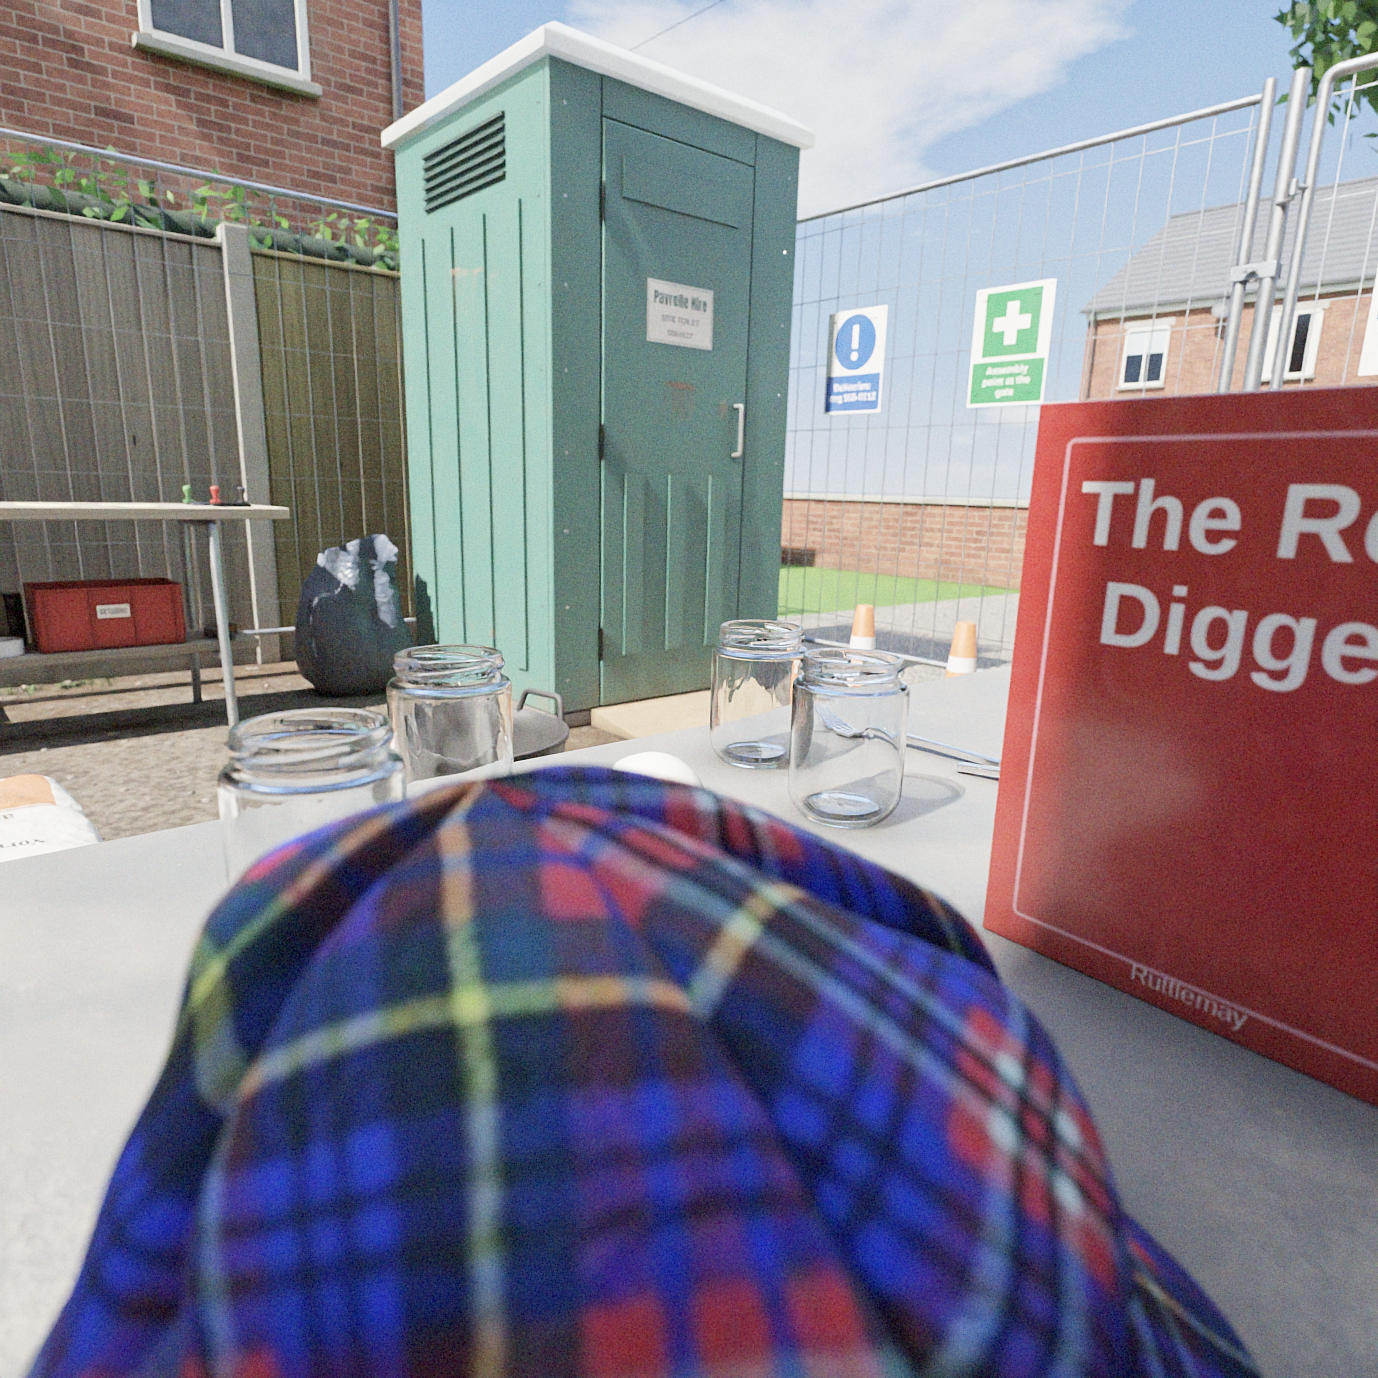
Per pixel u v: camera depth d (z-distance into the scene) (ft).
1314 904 1.061
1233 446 1.070
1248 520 1.067
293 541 14.023
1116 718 1.223
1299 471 1.020
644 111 9.860
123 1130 0.949
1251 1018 1.132
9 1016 1.141
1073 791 1.286
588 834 0.587
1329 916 1.050
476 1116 0.411
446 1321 0.367
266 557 13.735
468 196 10.527
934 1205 0.443
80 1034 1.108
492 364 10.617
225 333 12.895
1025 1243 0.447
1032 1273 0.437
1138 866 1.224
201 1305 0.401
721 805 0.692
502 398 10.549
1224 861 1.135
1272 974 1.106
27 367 11.531
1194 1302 0.728
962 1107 0.492
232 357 12.983
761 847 0.688
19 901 1.444
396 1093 0.426
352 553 12.348
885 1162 0.451
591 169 9.590
